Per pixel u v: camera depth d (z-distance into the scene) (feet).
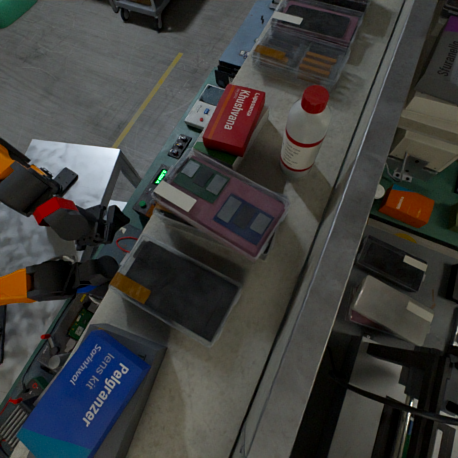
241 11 7.835
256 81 1.913
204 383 1.300
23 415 1.685
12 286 1.756
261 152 1.715
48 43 7.746
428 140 2.510
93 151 3.546
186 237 1.549
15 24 8.095
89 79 7.203
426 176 2.845
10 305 2.925
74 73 7.302
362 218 1.093
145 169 6.185
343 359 2.448
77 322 2.606
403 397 2.097
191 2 8.066
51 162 3.519
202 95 3.502
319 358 0.932
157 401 1.283
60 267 1.904
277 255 1.492
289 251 1.496
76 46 7.652
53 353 2.541
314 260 1.243
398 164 2.867
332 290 1.005
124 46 7.564
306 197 1.599
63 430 1.036
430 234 2.727
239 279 1.458
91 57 7.477
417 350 1.663
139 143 6.433
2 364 2.731
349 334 2.514
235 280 1.457
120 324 1.407
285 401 0.894
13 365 2.723
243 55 3.831
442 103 1.571
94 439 1.022
